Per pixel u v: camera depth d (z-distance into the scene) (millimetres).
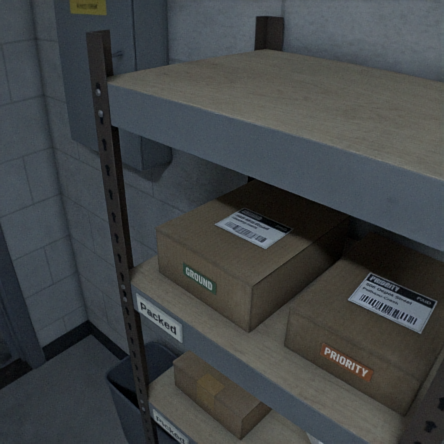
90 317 2012
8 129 1406
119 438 1612
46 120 1506
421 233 310
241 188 772
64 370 1892
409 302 534
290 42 745
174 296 650
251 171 403
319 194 361
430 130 380
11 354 1884
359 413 476
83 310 2004
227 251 602
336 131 364
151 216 1281
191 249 605
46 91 1434
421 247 731
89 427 1646
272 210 706
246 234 639
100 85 511
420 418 376
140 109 480
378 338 481
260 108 417
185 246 611
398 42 619
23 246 1624
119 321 1781
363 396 497
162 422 827
